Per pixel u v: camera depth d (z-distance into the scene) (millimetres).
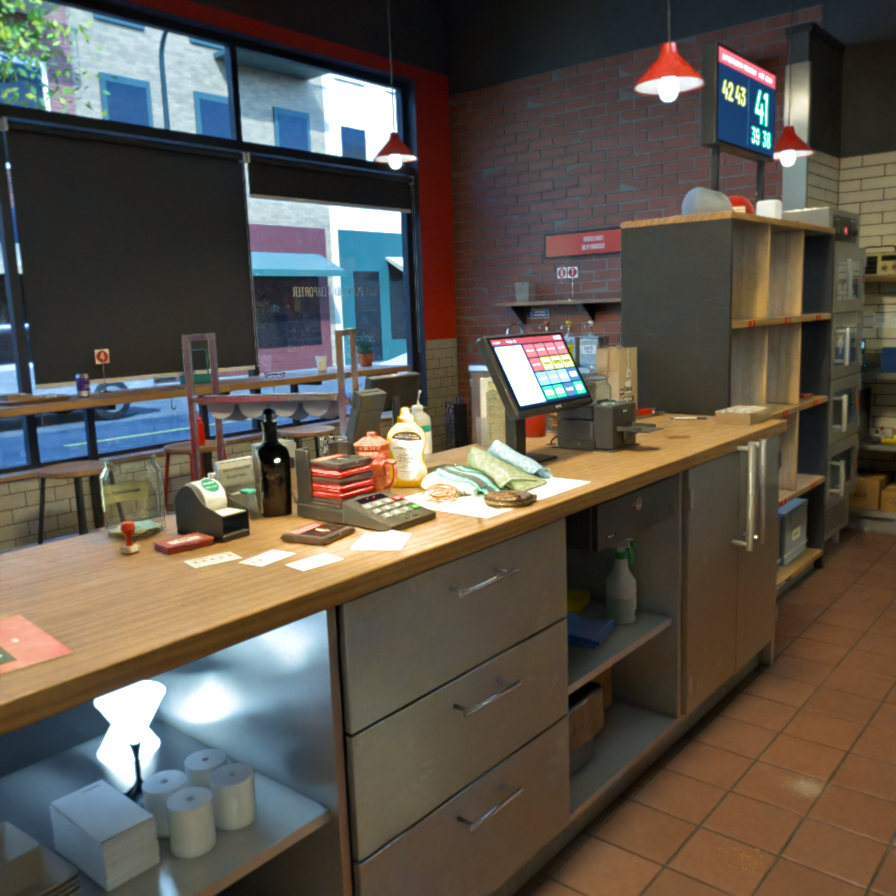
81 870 1295
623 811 2239
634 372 3232
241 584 1341
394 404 2213
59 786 1533
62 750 1659
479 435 6283
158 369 4982
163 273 4964
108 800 1341
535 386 2194
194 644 1142
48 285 4457
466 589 1550
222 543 1590
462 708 1599
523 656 1788
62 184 4476
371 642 1426
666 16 5476
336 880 1454
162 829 1366
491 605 1685
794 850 2056
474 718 1669
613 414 2405
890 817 2172
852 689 2884
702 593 2505
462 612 1614
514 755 1790
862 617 3527
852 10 4786
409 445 2014
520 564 1753
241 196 5362
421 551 1492
